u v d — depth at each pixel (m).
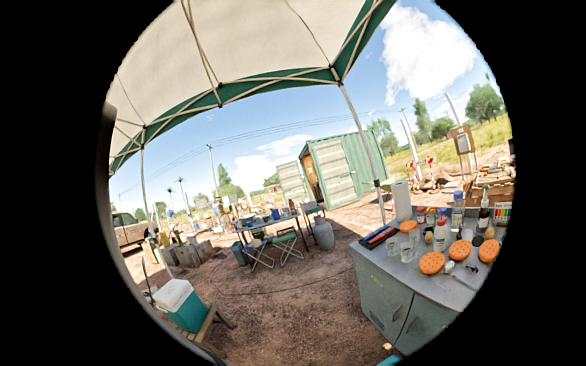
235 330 0.525
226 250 2.780
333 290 1.052
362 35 0.610
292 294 1.120
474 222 0.218
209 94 0.954
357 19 0.554
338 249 1.909
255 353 0.287
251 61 0.914
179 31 0.315
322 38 0.851
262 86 1.016
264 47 0.836
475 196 0.640
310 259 1.846
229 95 0.989
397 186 0.645
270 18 0.606
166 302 0.216
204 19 0.364
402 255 0.353
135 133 0.693
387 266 0.376
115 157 0.526
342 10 0.511
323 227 2.030
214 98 0.960
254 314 0.802
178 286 0.441
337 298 0.916
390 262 0.389
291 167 6.834
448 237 0.294
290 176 6.755
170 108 0.854
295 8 0.552
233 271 1.751
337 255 1.744
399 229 0.572
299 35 0.816
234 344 0.336
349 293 0.934
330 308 0.804
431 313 0.098
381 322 0.349
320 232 2.009
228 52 0.741
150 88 0.523
